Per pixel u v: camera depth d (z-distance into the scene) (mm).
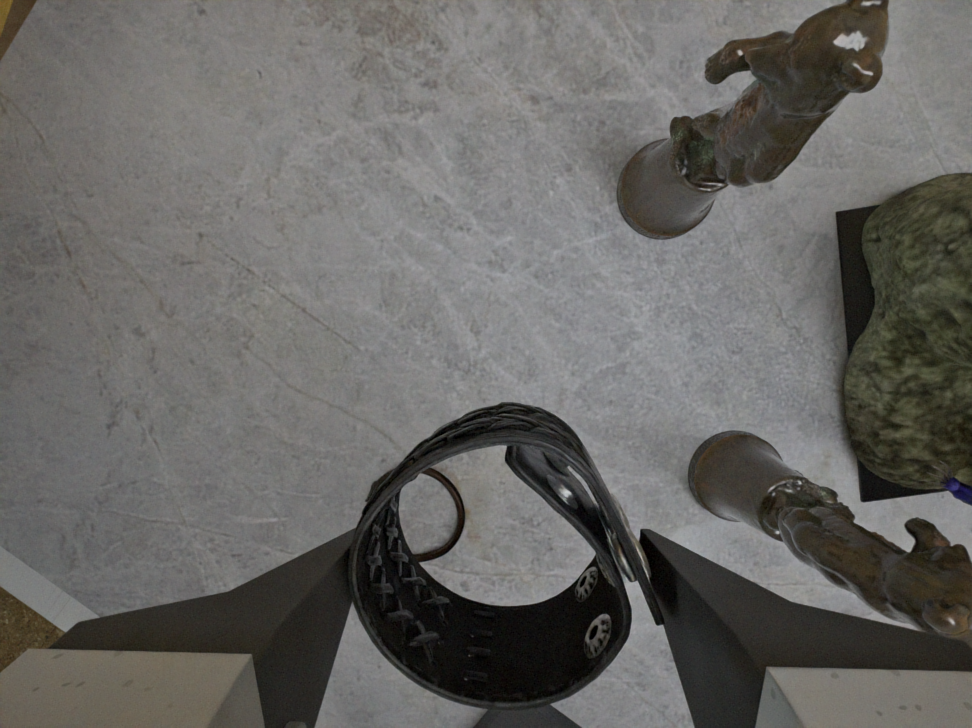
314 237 310
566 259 307
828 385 310
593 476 104
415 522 326
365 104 301
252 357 318
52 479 330
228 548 331
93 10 300
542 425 112
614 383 313
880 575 179
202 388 321
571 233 305
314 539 329
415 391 317
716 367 311
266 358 318
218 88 303
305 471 325
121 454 327
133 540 333
